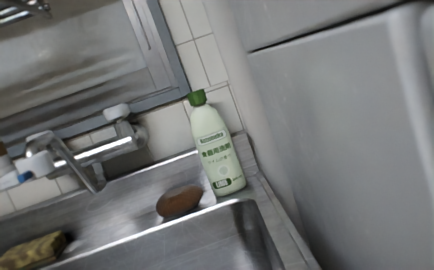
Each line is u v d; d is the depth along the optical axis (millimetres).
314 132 402
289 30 357
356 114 266
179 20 706
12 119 814
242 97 742
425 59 167
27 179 437
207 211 652
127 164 746
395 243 281
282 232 484
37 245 674
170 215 669
